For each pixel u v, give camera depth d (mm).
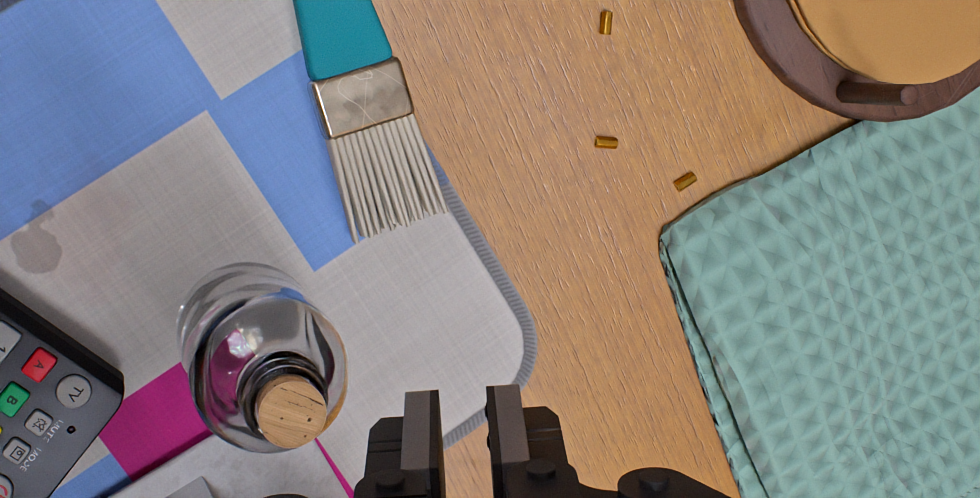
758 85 425
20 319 348
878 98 400
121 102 366
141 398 379
